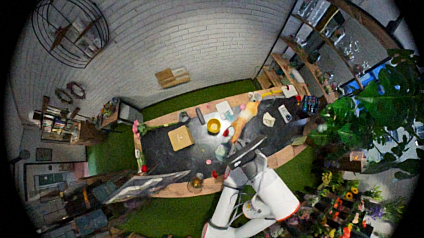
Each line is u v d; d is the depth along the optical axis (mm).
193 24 591
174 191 557
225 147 647
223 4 434
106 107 931
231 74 1606
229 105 758
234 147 302
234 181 394
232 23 654
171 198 1224
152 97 1495
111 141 1474
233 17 580
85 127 840
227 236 210
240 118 331
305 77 1706
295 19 488
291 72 1029
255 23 653
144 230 785
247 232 184
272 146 660
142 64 790
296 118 725
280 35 797
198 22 585
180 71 1136
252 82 1874
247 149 208
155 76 1076
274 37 844
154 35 548
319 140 378
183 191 561
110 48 376
